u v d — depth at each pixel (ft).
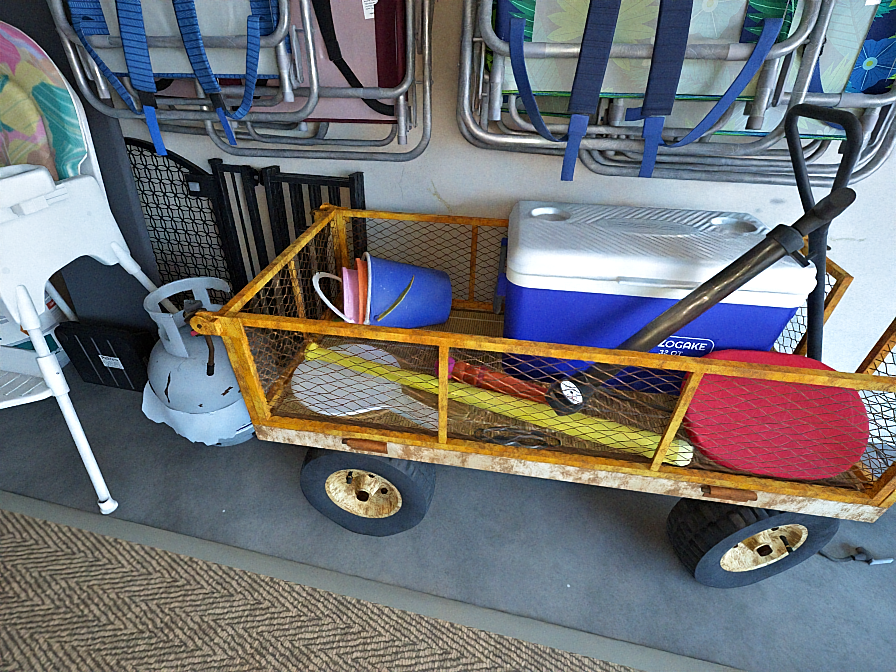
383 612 2.992
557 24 2.359
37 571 3.186
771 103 2.313
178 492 3.762
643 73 2.372
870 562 3.304
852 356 3.876
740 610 3.049
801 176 2.358
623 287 2.606
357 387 3.023
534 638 2.874
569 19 2.341
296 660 2.759
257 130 3.888
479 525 3.547
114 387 4.828
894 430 4.200
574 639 2.872
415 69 3.345
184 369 3.525
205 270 4.733
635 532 3.515
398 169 3.811
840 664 2.795
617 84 2.412
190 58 2.852
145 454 4.091
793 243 2.126
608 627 2.952
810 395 2.568
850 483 2.394
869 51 2.376
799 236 2.114
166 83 3.633
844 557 3.336
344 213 3.703
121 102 4.017
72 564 3.231
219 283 3.816
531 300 2.757
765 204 3.347
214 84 2.905
